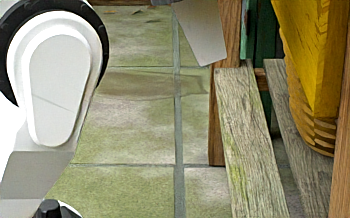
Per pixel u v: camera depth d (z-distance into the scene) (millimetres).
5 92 983
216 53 602
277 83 1787
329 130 1452
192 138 2124
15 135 982
